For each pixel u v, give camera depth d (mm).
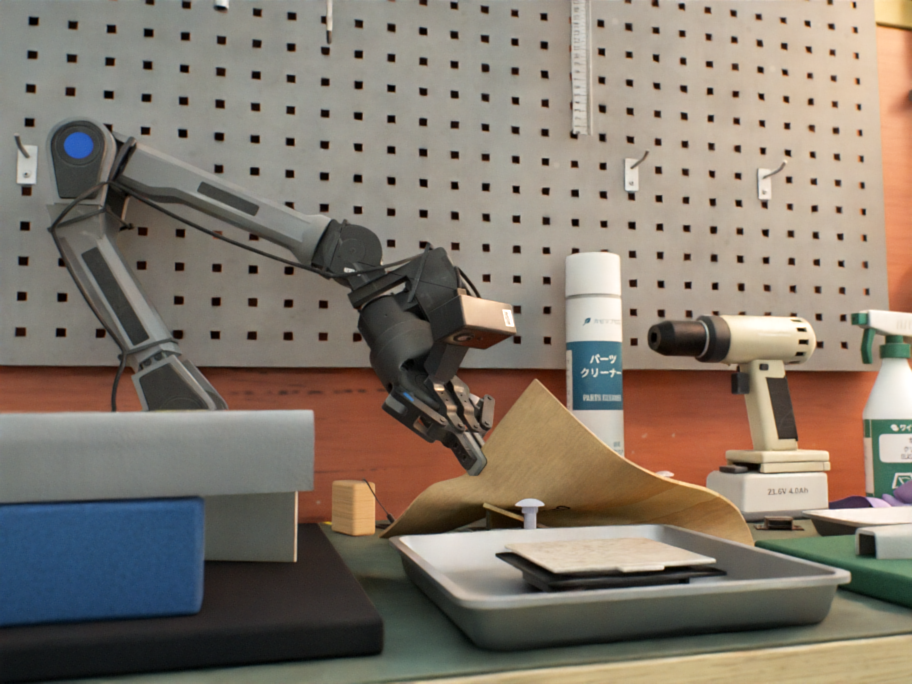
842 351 1203
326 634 448
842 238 1221
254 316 990
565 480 759
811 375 1226
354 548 816
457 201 1068
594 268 1026
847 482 1227
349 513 897
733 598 492
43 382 956
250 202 893
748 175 1185
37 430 457
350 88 1043
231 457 481
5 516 440
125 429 469
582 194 1115
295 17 1066
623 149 1137
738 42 1198
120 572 453
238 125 1003
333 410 1039
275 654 440
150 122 977
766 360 1029
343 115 1038
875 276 1228
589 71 1100
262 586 540
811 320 1194
